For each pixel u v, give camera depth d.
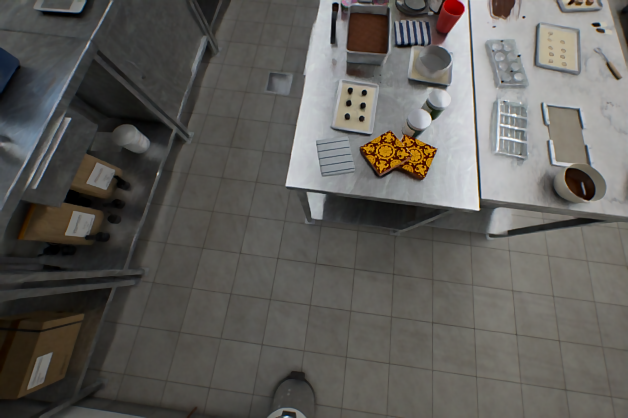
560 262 1.692
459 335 1.557
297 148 0.938
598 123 0.977
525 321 1.582
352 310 1.596
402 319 1.582
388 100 1.005
